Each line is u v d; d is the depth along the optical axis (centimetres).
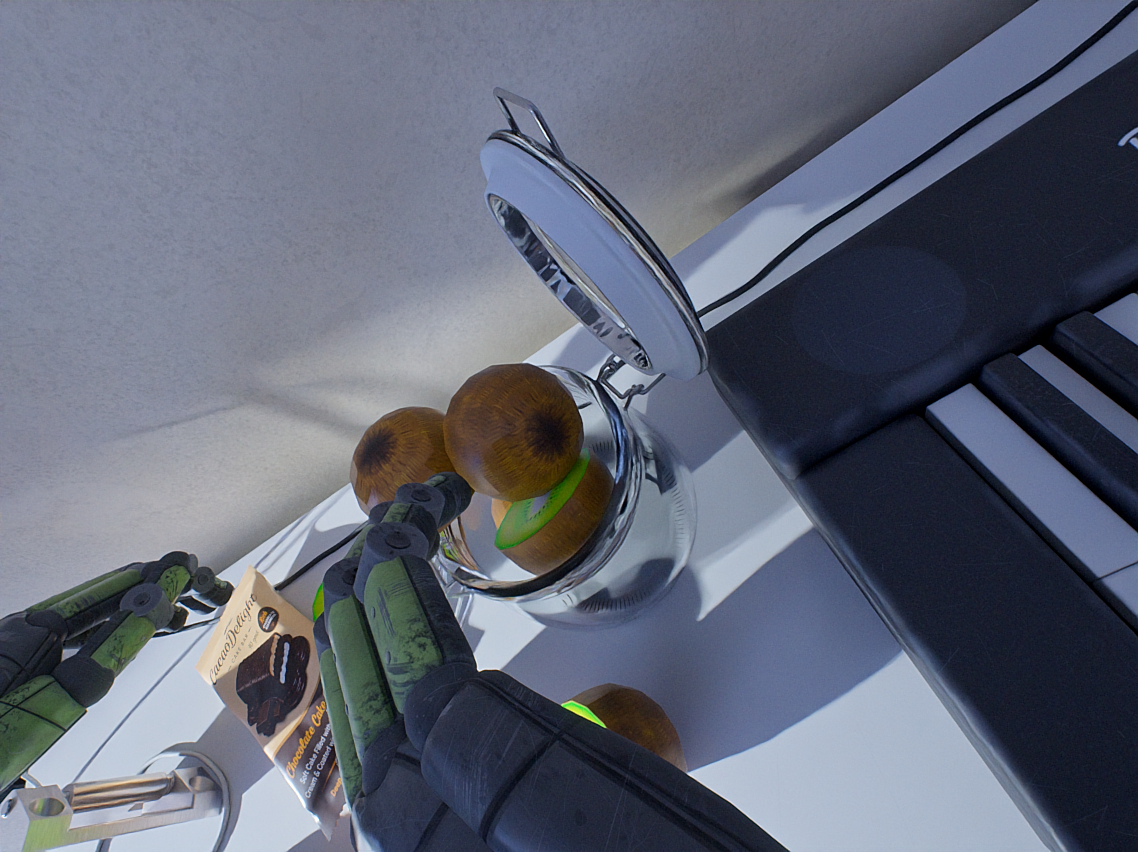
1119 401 16.7
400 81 22.9
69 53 18.8
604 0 23.2
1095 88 19.3
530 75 24.5
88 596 24.4
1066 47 26.7
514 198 14.1
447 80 23.5
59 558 38.2
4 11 17.6
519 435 19.0
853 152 30.2
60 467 32.2
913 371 18.6
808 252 29.1
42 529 35.5
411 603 10.2
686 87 27.4
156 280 25.8
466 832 8.2
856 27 28.0
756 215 31.7
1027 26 28.1
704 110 28.7
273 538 41.7
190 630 42.1
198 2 19.0
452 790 8.0
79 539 37.4
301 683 31.2
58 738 21.4
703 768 22.2
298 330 30.6
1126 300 17.4
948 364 18.2
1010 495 17.1
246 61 20.6
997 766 15.1
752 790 21.1
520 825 7.5
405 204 27.1
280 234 26.1
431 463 20.7
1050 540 16.5
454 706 8.4
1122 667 14.2
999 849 17.4
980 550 16.6
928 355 18.5
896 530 17.8
